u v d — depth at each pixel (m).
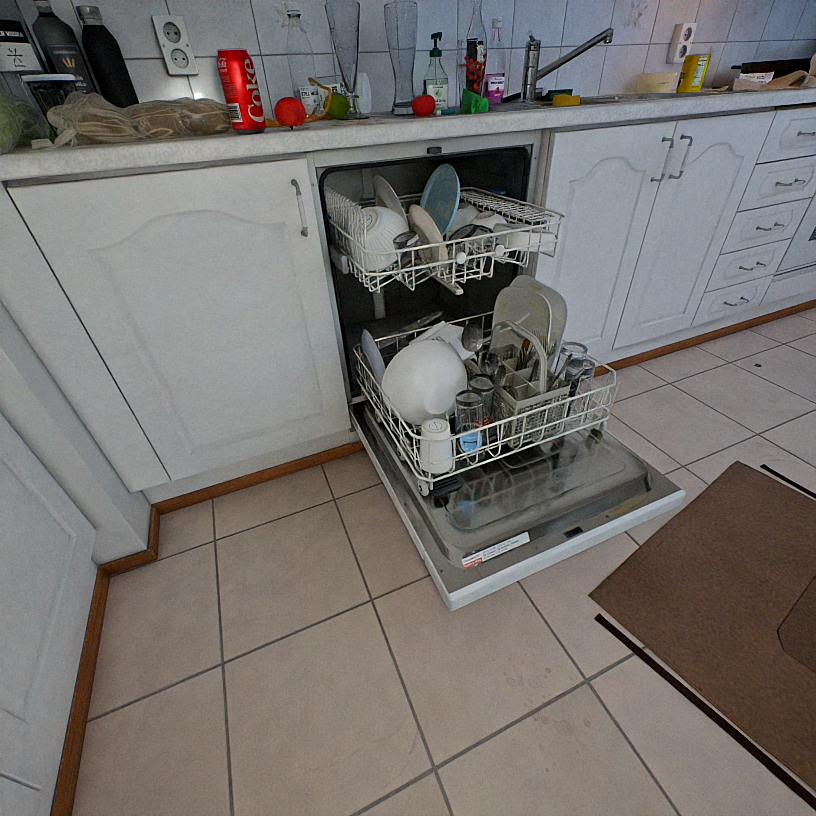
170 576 1.056
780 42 1.790
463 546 0.804
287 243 0.896
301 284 0.952
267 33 1.140
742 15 1.655
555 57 1.465
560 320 1.049
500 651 0.879
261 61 1.166
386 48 1.262
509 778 0.717
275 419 1.121
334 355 1.086
